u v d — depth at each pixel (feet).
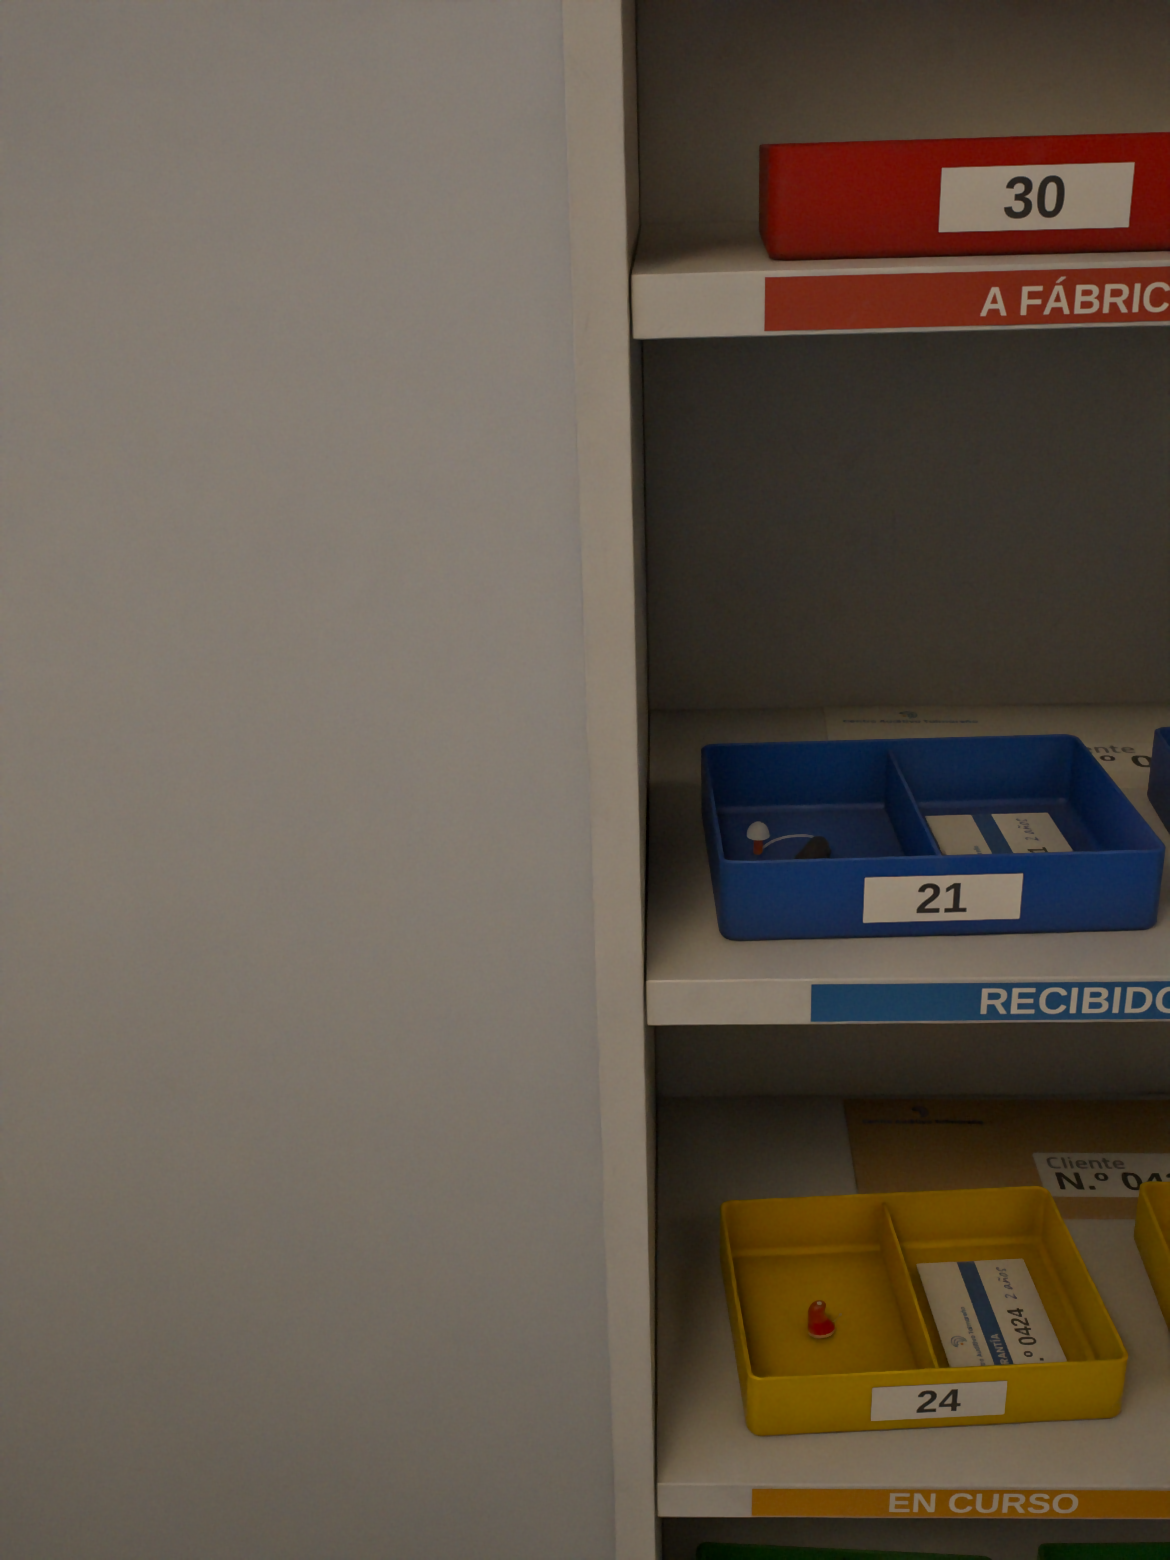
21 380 2.634
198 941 3.045
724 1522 3.137
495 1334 3.403
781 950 1.950
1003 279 1.563
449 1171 3.238
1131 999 1.878
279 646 2.803
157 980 3.082
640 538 2.110
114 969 3.075
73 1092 3.192
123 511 2.716
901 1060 3.053
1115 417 2.561
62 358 2.617
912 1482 2.198
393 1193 3.265
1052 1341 2.422
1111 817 2.127
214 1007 3.102
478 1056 3.127
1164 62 2.355
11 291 2.577
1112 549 2.646
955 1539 3.084
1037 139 1.605
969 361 2.534
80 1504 3.640
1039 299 1.569
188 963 3.065
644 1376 2.124
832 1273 2.594
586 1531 3.622
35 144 2.488
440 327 2.578
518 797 2.903
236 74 2.439
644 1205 2.013
